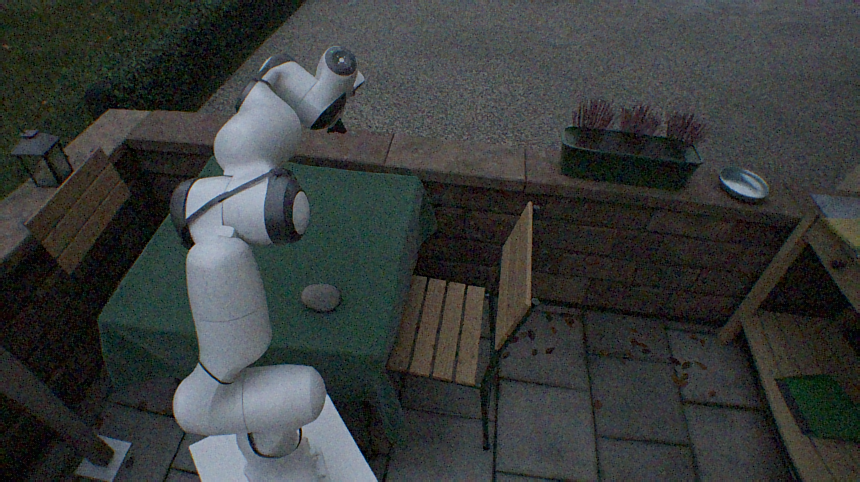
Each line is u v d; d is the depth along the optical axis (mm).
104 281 1998
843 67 4773
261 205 701
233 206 702
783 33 5555
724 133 3663
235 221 706
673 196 1816
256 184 713
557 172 1889
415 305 1729
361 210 1647
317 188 1723
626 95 4009
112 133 1983
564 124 3608
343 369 1251
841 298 2074
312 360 1247
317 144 1963
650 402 1992
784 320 2042
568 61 4447
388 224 1601
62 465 1689
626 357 2154
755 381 2070
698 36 5268
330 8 5224
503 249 1635
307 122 1024
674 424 1922
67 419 1473
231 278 674
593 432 1892
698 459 1814
